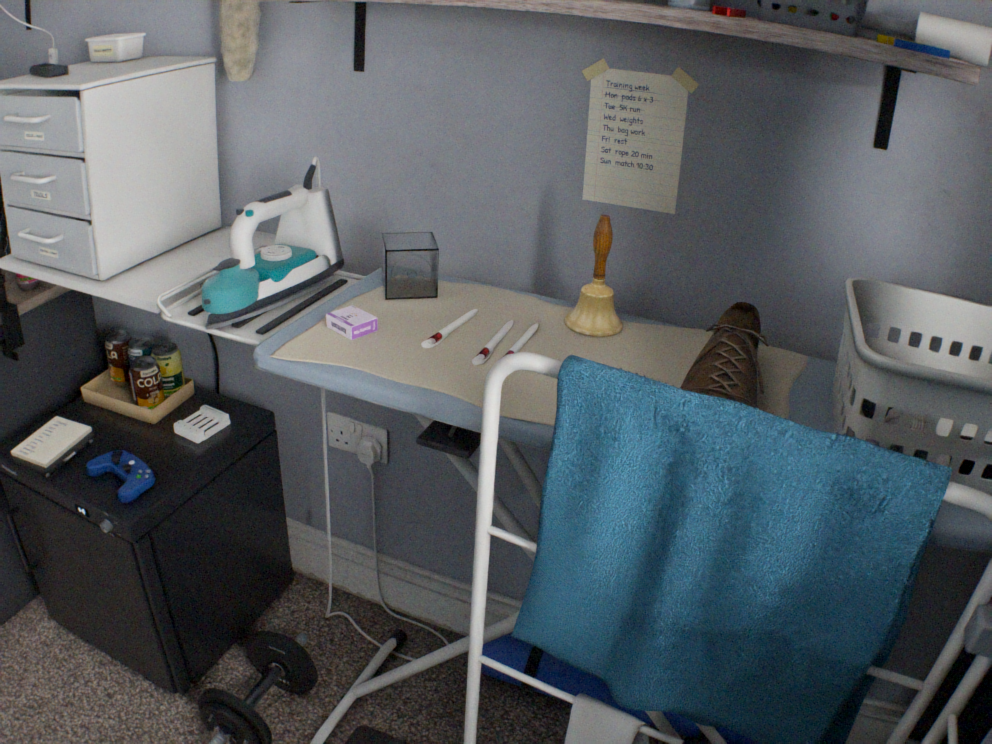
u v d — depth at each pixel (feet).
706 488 2.073
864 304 3.086
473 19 3.853
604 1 2.900
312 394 5.360
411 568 5.671
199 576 4.788
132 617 4.551
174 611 4.599
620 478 2.195
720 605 2.168
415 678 5.307
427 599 5.695
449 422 2.948
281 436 5.662
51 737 4.374
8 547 5.155
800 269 3.757
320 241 3.966
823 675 2.092
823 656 2.073
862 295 3.072
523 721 5.029
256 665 5.079
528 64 3.852
